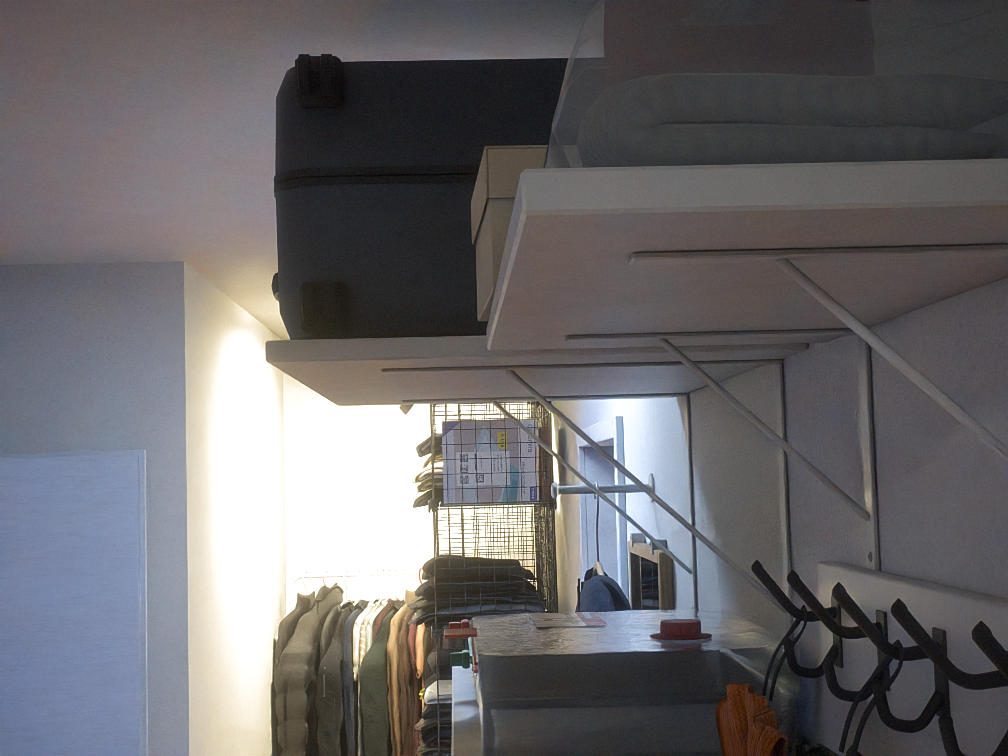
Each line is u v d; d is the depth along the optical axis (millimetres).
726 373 1654
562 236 673
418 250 1409
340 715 5479
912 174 622
